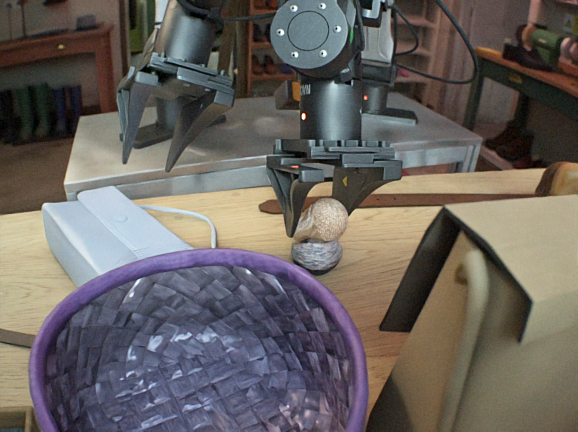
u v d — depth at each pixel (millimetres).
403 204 555
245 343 332
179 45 355
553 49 1959
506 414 155
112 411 270
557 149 2394
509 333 135
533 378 145
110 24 2929
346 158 333
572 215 161
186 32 355
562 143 2341
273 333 313
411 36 3768
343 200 418
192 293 319
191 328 336
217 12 353
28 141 2873
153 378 301
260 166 647
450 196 584
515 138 2494
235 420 276
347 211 412
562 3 2001
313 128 354
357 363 199
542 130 2502
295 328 292
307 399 292
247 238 476
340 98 343
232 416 278
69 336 243
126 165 591
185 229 485
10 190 2255
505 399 148
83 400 253
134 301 300
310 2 269
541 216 159
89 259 331
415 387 191
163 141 673
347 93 344
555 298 119
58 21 2843
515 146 2374
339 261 448
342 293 405
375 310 386
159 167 588
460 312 157
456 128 827
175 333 333
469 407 155
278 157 393
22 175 2430
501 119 3877
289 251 459
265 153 645
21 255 420
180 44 355
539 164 2315
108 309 283
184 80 340
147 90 336
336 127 348
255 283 300
